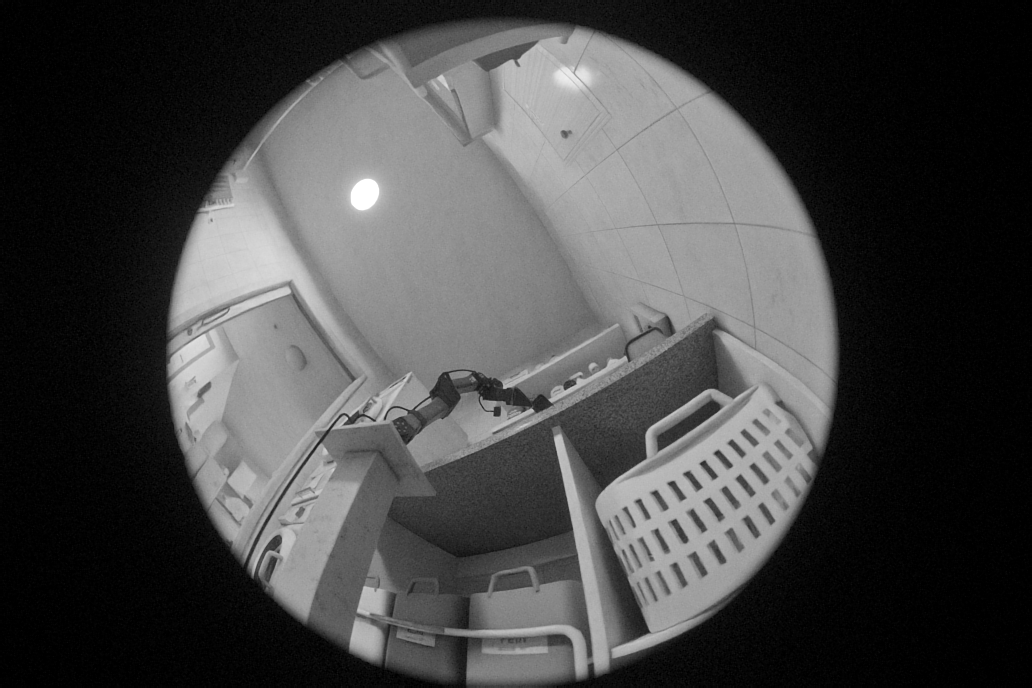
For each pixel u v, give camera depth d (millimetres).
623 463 586
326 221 1666
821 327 127
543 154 790
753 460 190
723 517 428
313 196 1552
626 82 204
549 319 2040
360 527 320
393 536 675
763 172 120
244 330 2061
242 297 1002
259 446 2960
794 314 186
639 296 848
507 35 127
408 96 1230
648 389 492
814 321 142
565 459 434
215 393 1977
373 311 2013
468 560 815
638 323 852
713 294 403
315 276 1781
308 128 1211
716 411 526
